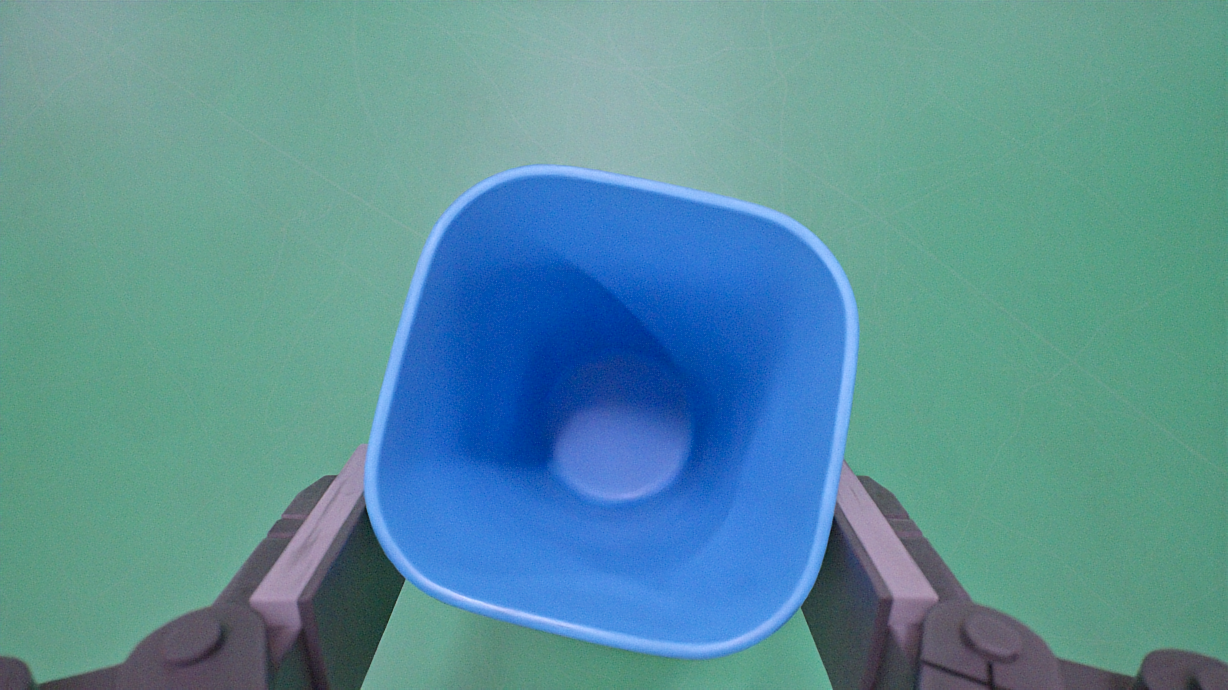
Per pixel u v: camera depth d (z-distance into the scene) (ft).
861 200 0.641
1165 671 0.201
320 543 0.256
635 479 0.591
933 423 0.607
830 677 0.283
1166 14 0.670
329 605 0.244
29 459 0.606
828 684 0.572
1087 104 0.655
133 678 0.193
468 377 0.380
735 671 0.574
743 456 0.417
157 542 0.594
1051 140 0.649
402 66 0.666
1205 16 0.669
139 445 0.608
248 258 0.635
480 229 0.321
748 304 0.383
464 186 0.646
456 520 0.343
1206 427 0.605
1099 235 0.634
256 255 0.636
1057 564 0.586
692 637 0.275
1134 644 0.576
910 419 0.607
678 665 0.575
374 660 0.577
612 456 0.594
